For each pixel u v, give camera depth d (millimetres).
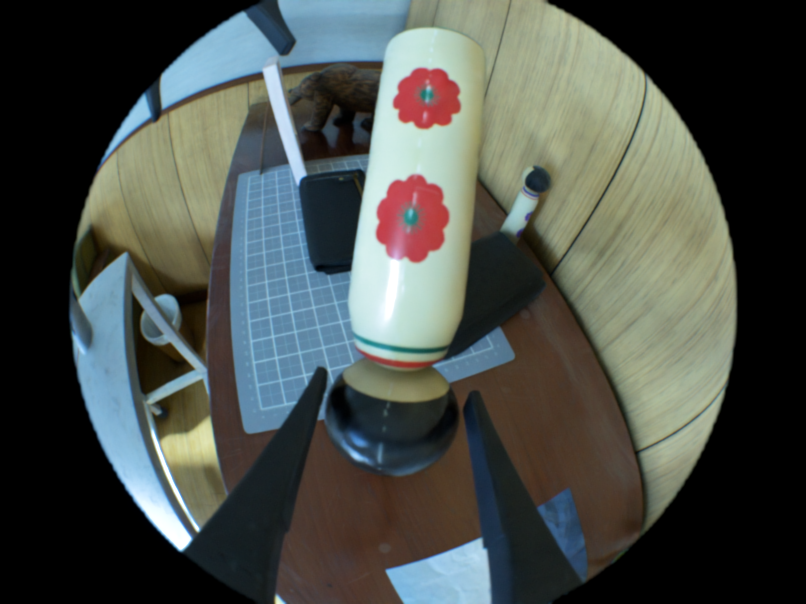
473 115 104
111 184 585
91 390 263
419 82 95
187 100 572
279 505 64
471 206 114
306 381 285
